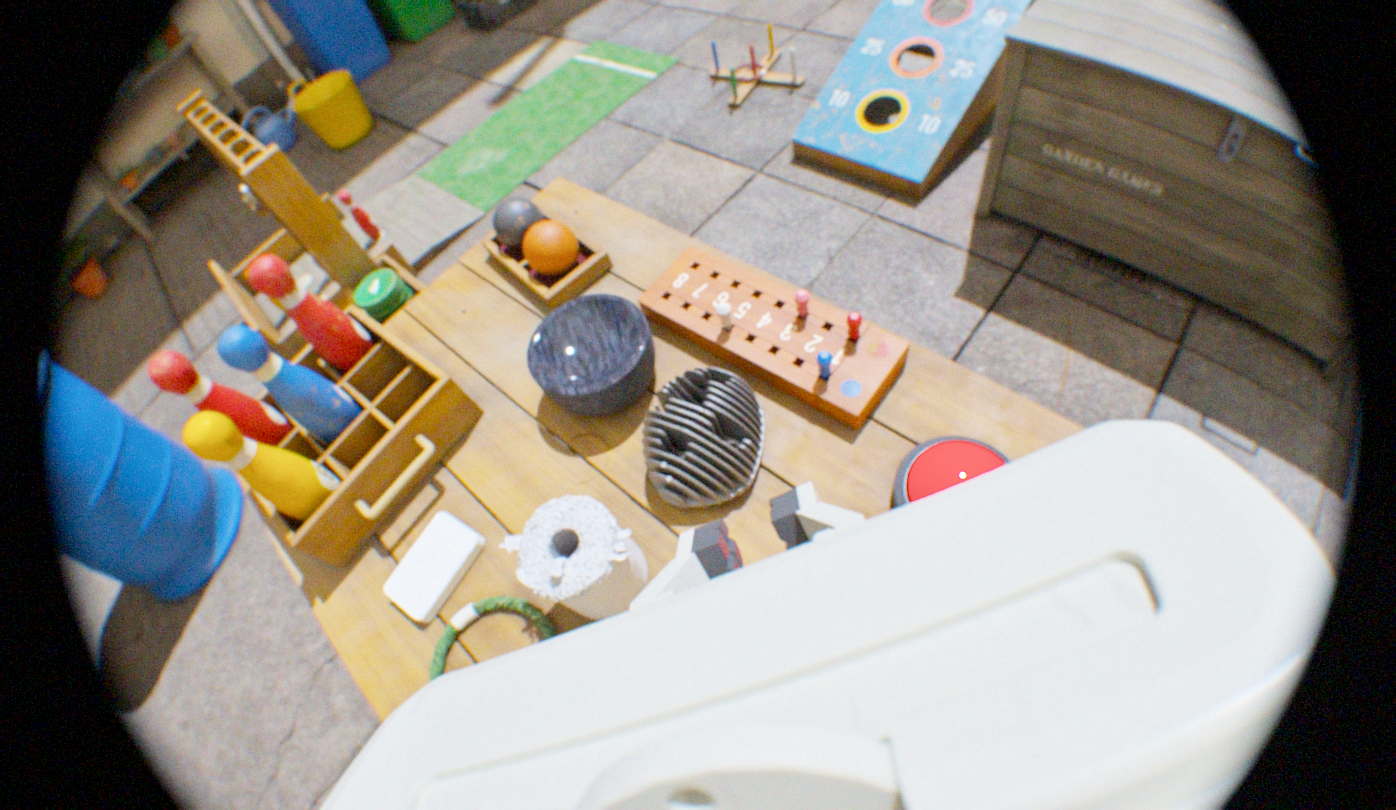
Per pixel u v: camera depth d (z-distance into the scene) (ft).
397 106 9.688
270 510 2.029
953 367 2.102
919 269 5.449
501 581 2.009
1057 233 5.149
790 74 7.649
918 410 2.040
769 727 0.244
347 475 2.142
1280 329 4.139
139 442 4.536
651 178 6.988
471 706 0.428
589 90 8.434
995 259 5.338
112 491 4.154
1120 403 4.358
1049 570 0.291
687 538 0.587
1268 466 3.827
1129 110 3.896
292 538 1.943
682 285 2.431
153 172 8.887
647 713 0.339
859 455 1.995
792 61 7.201
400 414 2.410
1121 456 0.338
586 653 0.426
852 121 6.211
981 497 0.373
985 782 0.209
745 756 0.230
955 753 0.225
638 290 2.623
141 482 4.438
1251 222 3.771
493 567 2.043
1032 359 4.719
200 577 5.112
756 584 0.406
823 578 0.377
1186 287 4.575
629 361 2.092
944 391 2.058
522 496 2.174
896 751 0.240
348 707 4.278
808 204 6.210
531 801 0.321
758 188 6.507
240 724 4.340
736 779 0.231
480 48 10.258
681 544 0.581
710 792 0.235
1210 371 4.321
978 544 0.336
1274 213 3.575
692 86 7.946
